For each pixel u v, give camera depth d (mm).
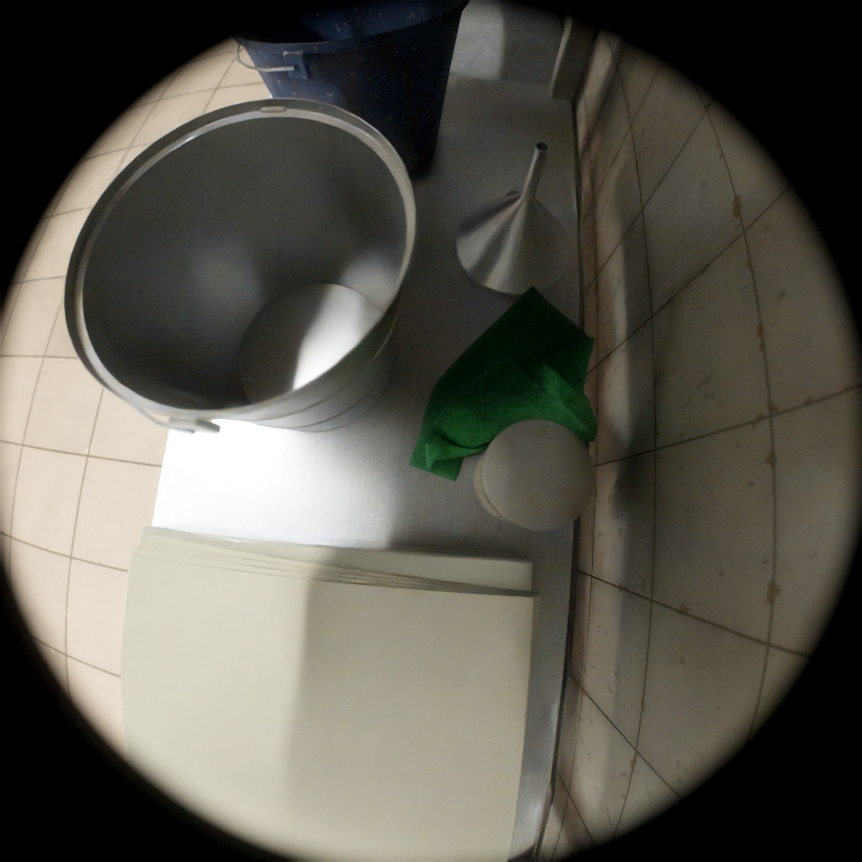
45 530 678
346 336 503
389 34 309
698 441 321
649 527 386
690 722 270
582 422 482
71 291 266
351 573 359
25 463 704
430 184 554
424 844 303
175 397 315
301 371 494
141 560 354
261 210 395
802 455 210
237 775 316
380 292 467
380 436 484
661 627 339
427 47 350
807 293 208
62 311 770
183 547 366
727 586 263
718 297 303
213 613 345
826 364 194
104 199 280
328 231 427
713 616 273
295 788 314
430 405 488
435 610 345
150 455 705
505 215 459
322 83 361
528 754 412
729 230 287
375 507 468
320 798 313
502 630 341
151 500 689
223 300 450
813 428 203
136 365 305
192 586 350
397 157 276
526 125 578
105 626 645
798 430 215
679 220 364
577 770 450
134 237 318
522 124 578
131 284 327
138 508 687
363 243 416
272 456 480
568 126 578
